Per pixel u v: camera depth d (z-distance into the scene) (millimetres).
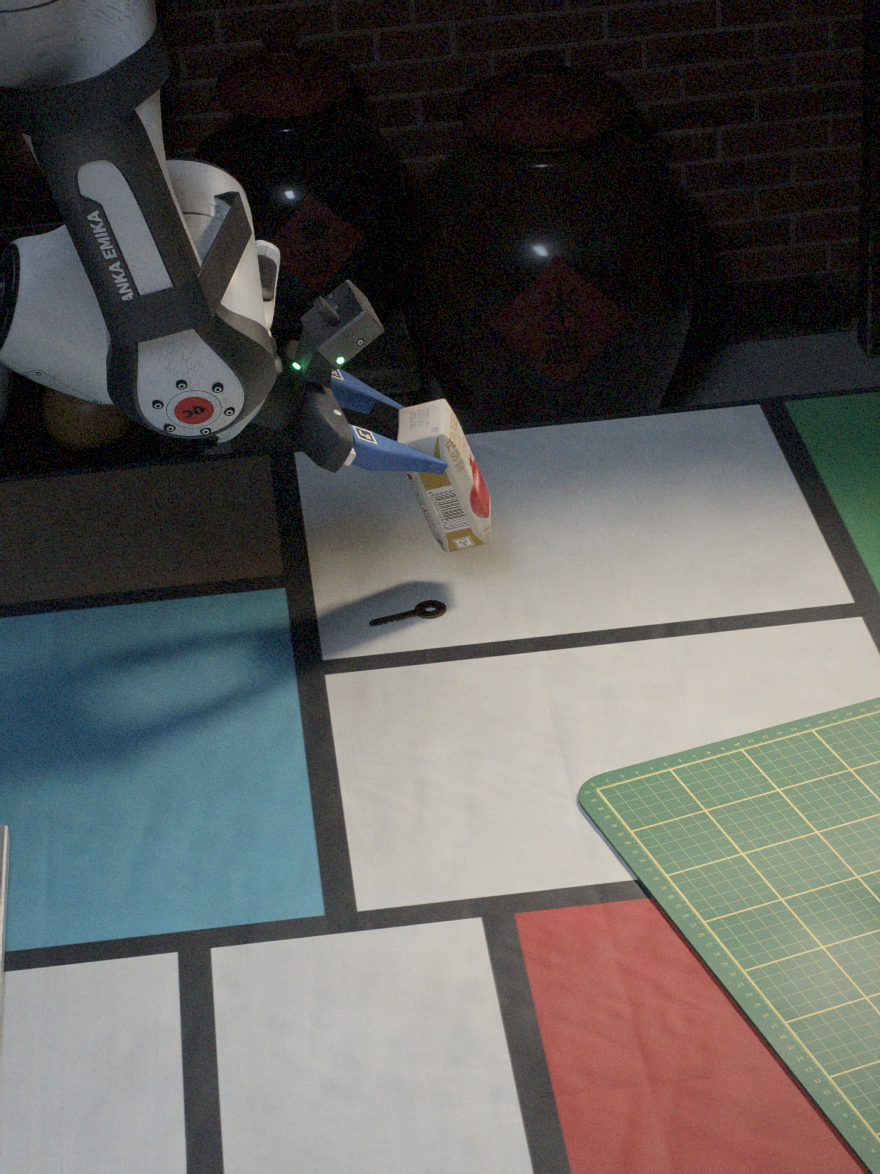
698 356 3903
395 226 3521
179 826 1689
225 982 1552
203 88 3645
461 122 3717
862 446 2071
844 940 1546
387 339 3637
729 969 1529
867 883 1591
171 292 1537
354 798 1704
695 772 1700
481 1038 1495
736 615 1867
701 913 1575
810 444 2079
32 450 3549
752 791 1679
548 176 3418
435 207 3477
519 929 1578
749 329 3925
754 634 1844
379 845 1659
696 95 3740
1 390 3504
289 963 1563
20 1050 1510
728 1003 1508
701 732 1745
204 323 1551
